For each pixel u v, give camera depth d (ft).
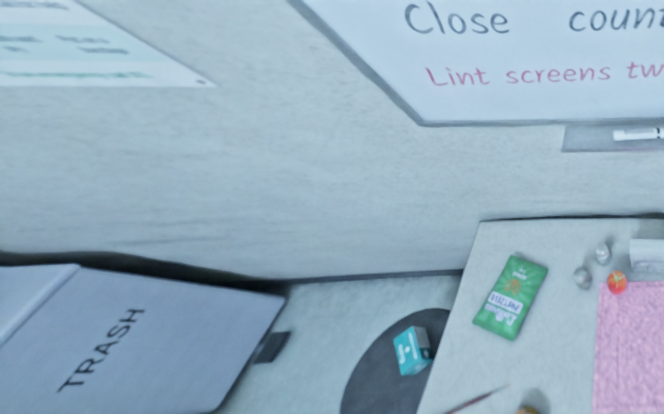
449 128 2.128
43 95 1.976
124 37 1.631
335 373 4.883
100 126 2.186
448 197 3.009
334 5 1.396
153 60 1.734
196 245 3.958
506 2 1.337
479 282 3.006
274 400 4.797
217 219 3.366
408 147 2.323
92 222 3.374
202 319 4.524
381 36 1.506
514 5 1.346
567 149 1.860
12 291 3.574
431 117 1.972
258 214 3.284
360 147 2.332
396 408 3.358
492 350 2.725
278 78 1.808
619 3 1.322
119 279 3.937
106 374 3.907
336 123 2.111
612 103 1.826
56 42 1.674
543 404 2.526
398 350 3.396
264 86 1.861
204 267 4.670
